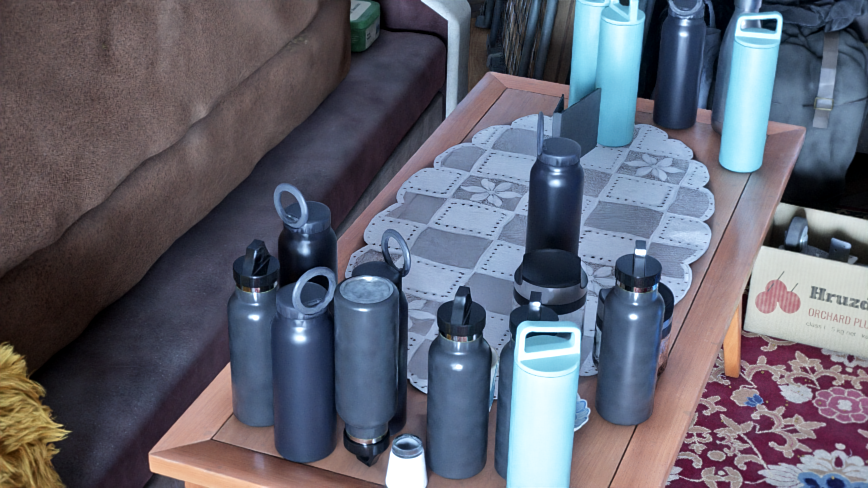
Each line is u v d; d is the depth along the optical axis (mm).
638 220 2378
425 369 2019
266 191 2696
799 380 2890
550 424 1656
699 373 2025
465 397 1759
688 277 2227
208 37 2416
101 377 2206
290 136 2889
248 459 1848
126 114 2221
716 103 2617
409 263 1793
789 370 2918
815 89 3264
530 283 2000
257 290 1809
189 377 2261
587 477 1834
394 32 3356
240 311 1820
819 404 2825
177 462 1840
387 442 1820
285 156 2824
